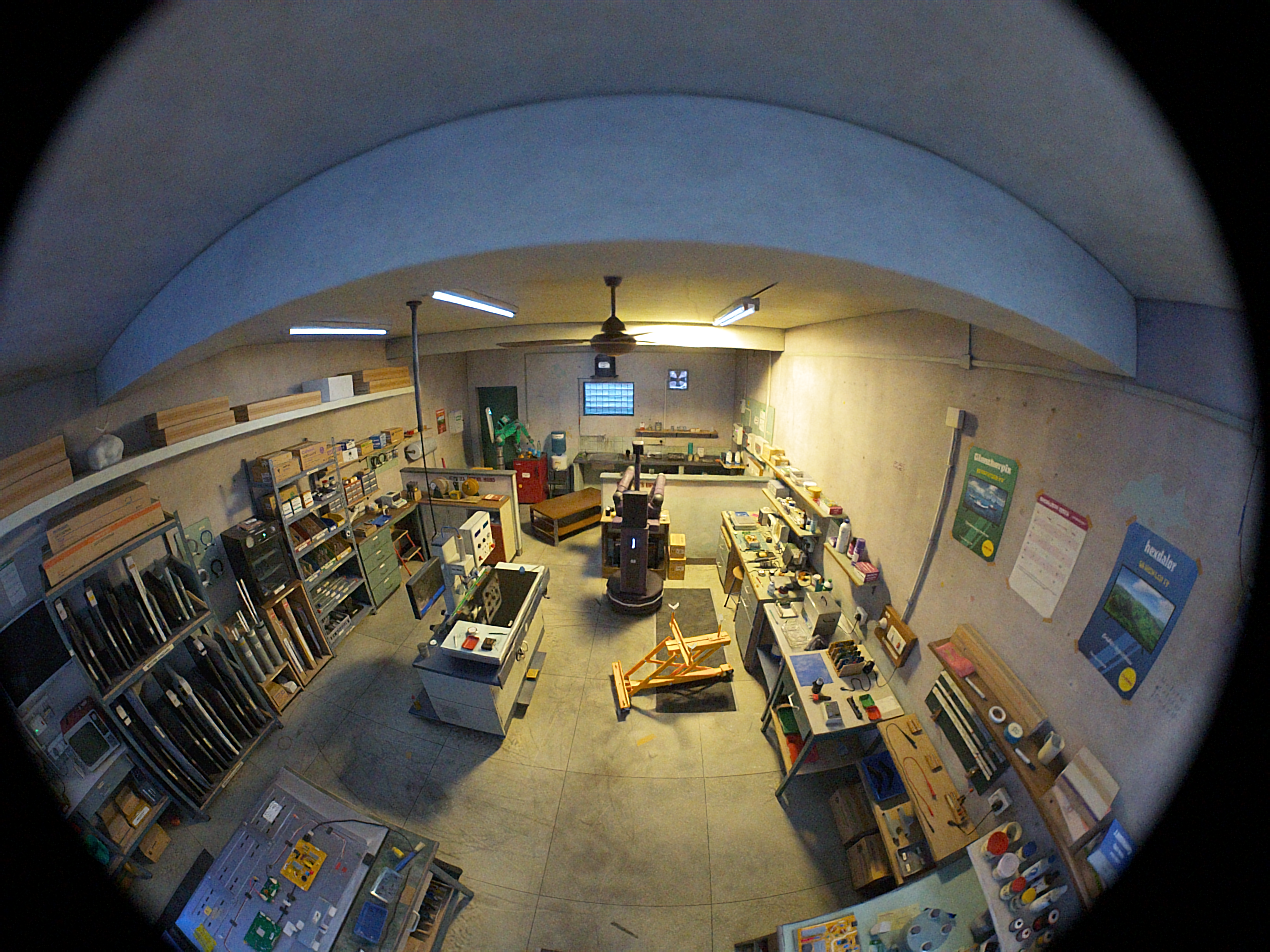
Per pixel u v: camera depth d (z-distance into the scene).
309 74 0.177
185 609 1.193
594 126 0.385
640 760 2.040
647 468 6.729
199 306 0.501
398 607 3.542
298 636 2.252
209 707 1.130
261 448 2.360
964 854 0.467
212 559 1.751
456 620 2.443
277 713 1.810
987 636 0.945
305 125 0.271
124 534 0.796
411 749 1.929
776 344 3.746
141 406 1.108
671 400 6.362
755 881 1.082
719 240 0.421
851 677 1.710
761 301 2.166
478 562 2.730
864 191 0.369
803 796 1.581
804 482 2.938
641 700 2.584
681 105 0.364
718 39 0.235
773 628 2.337
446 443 5.933
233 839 0.413
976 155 0.265
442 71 0.269
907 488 1.715
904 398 1.737
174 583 1.202
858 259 0.402
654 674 2.533
